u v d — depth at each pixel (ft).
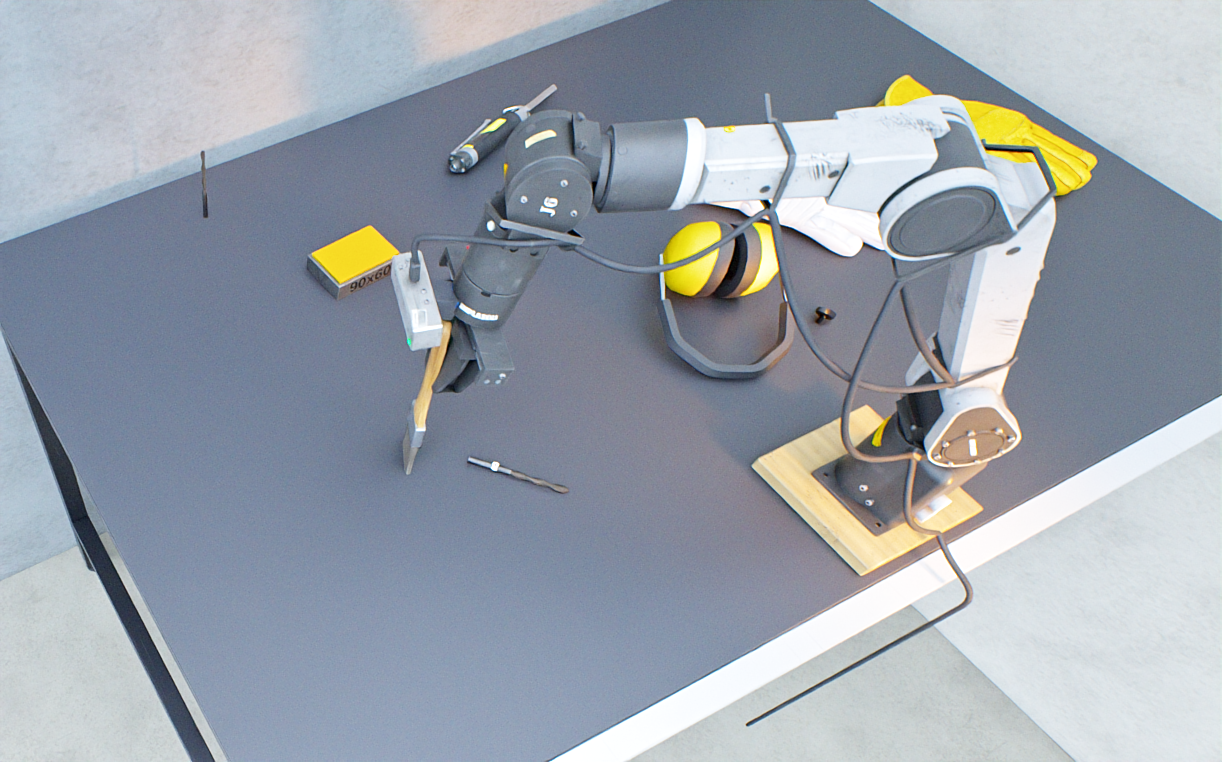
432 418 3.086
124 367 3.255
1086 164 3.477
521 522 2.868
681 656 2.623
